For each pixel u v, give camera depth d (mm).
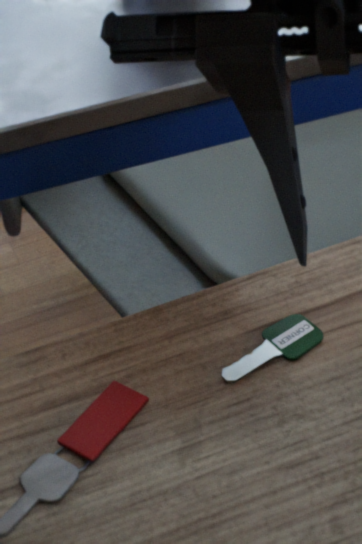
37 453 557
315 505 523
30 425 569
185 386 576
